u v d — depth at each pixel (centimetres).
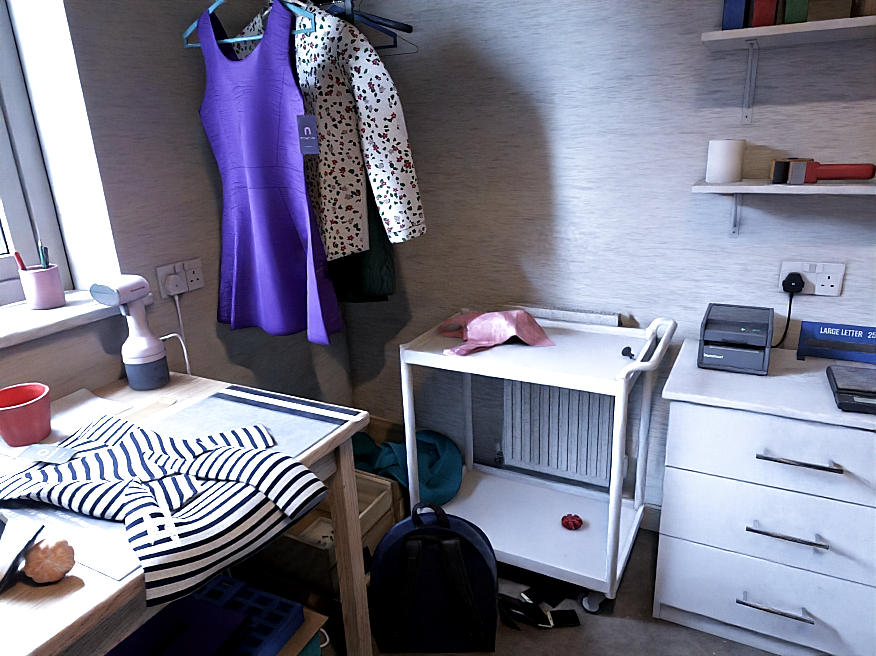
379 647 164.0
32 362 138.6
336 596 177.3
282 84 146.5
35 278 144.1
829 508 138.1
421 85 198.8
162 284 165.5
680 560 159.1
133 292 137.4
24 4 141.7
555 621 169.0
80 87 141.3
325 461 125.4
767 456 137.0
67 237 160.9
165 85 160.5
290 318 164.9
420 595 155.5
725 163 154.2
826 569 142.5
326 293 161.8
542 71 180.0
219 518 94.3
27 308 148.7
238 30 179.7
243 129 149.5
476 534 155.4
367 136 156.0
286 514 100.9
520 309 198.7
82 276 163.0
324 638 167.6
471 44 187.3
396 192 160.5
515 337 184.8
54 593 80.8
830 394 141.0
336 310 164.1
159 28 157.2
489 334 179.2
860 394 135.2
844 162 152.9
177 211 168.1
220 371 188.3
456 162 201.1
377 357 241.3
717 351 155.1
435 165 205.0
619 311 190.8
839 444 133.1
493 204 199.5
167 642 123.8
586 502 201.9
